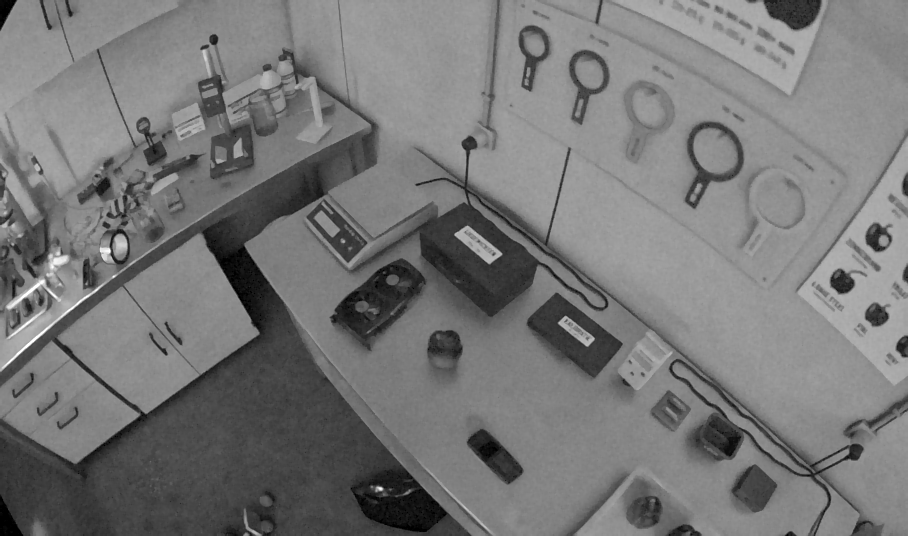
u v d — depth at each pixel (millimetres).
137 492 1443
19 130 1015
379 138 1668
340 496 1588
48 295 1044
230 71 1662
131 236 1215
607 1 717
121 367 1382
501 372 1024
